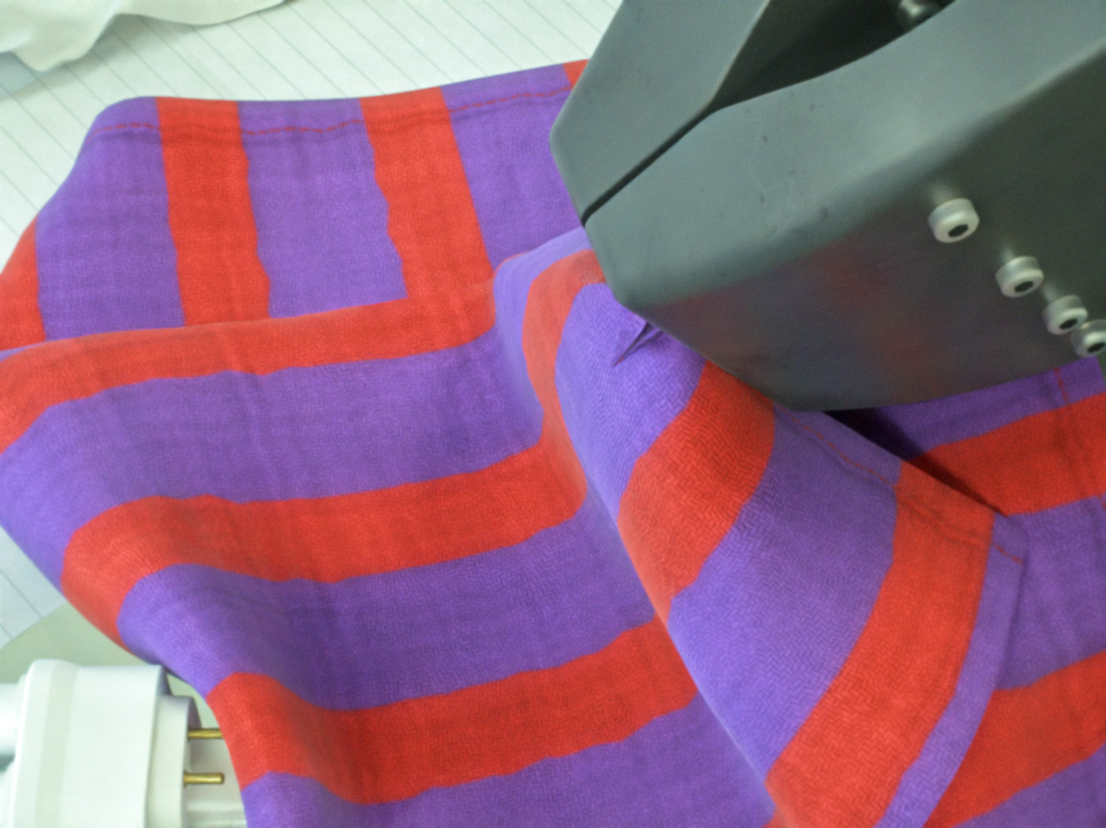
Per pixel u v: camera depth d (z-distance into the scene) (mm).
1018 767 394
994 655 378
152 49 512
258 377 451
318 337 461
